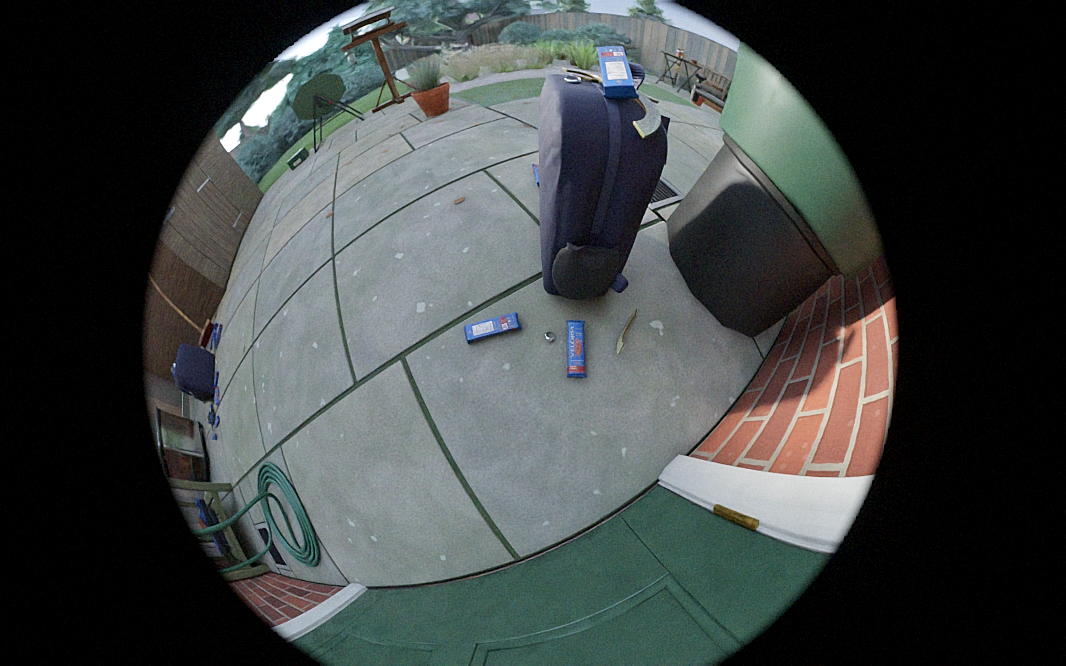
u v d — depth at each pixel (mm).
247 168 1248
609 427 420
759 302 323
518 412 441
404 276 546
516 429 432
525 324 488
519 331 484
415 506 394
